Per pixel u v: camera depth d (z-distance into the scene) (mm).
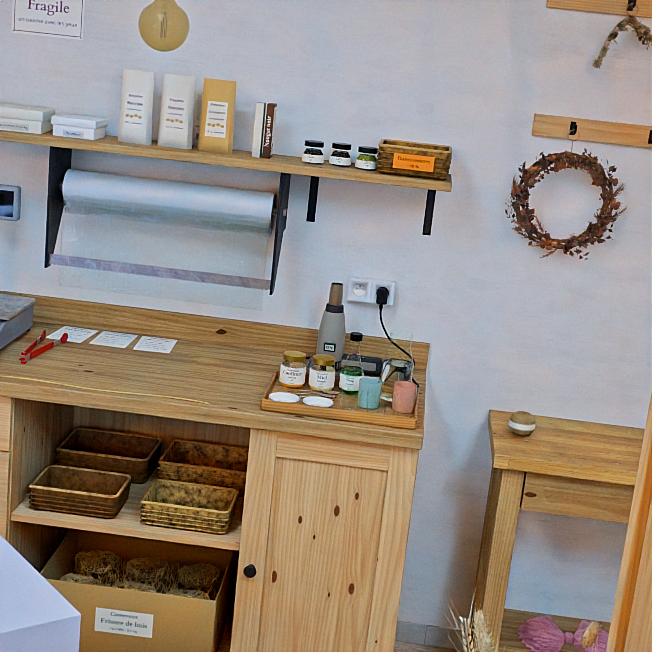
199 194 3440
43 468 3507
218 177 3564
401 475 3098
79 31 3495
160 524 3253
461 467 3707
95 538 3751
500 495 3323
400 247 3564
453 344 3619
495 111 3448
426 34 3415
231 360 3511
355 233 3566
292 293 3626
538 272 3545
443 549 3776
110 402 3096
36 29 3505
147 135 3421
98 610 3348
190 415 3085
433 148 3452
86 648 3379
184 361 3453
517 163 3477
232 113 3399
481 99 3444
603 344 3578
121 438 3698
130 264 3465
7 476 3197
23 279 3691
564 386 3619
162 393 3152
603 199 3424
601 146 3445
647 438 1390
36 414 3373
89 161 3587
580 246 3471
